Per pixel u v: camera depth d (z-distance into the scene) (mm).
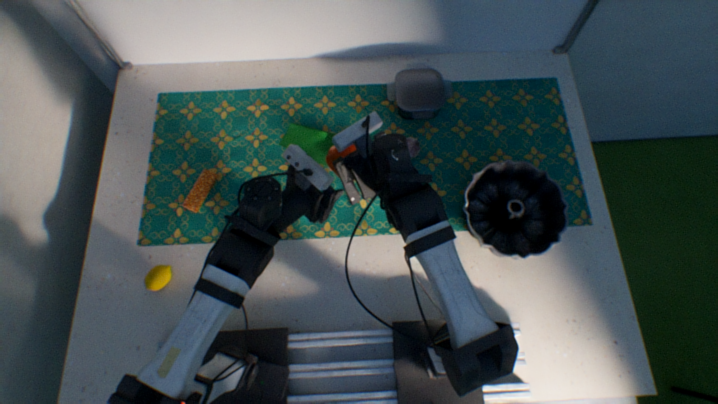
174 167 1262
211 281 672
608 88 1753
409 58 1408
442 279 644
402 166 693
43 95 1221
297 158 732
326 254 1174
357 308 1124
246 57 1387
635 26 1432
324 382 1060
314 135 1292
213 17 1228
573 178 1259
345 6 1216
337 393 1033
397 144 699
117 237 1187
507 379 1065
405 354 1050
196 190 1221
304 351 1085
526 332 1105
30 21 1187
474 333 620
